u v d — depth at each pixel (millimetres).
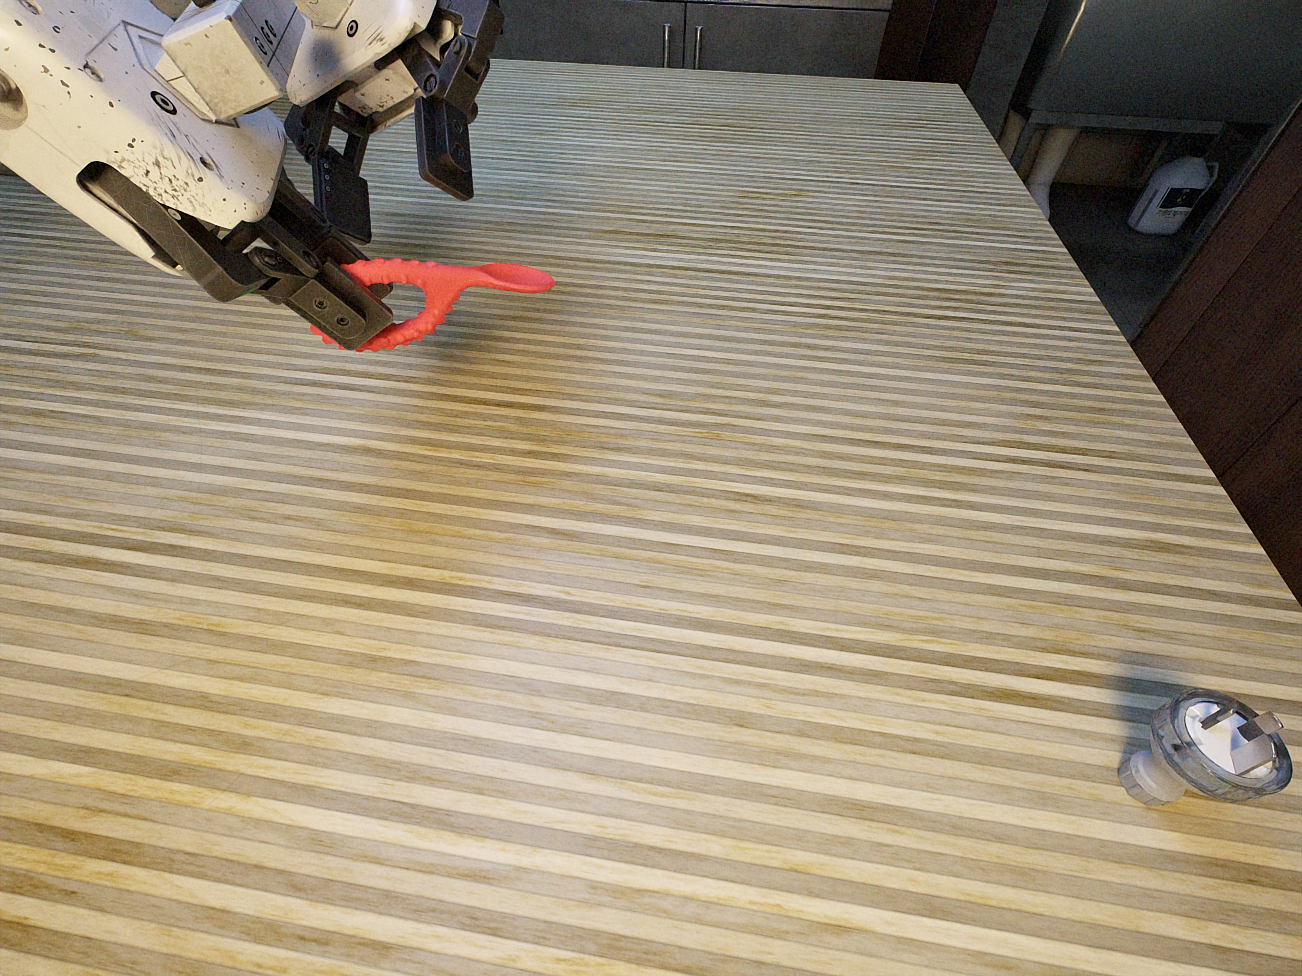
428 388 480
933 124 915
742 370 500
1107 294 2005
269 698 310
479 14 296
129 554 369
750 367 502
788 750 295
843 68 1865
